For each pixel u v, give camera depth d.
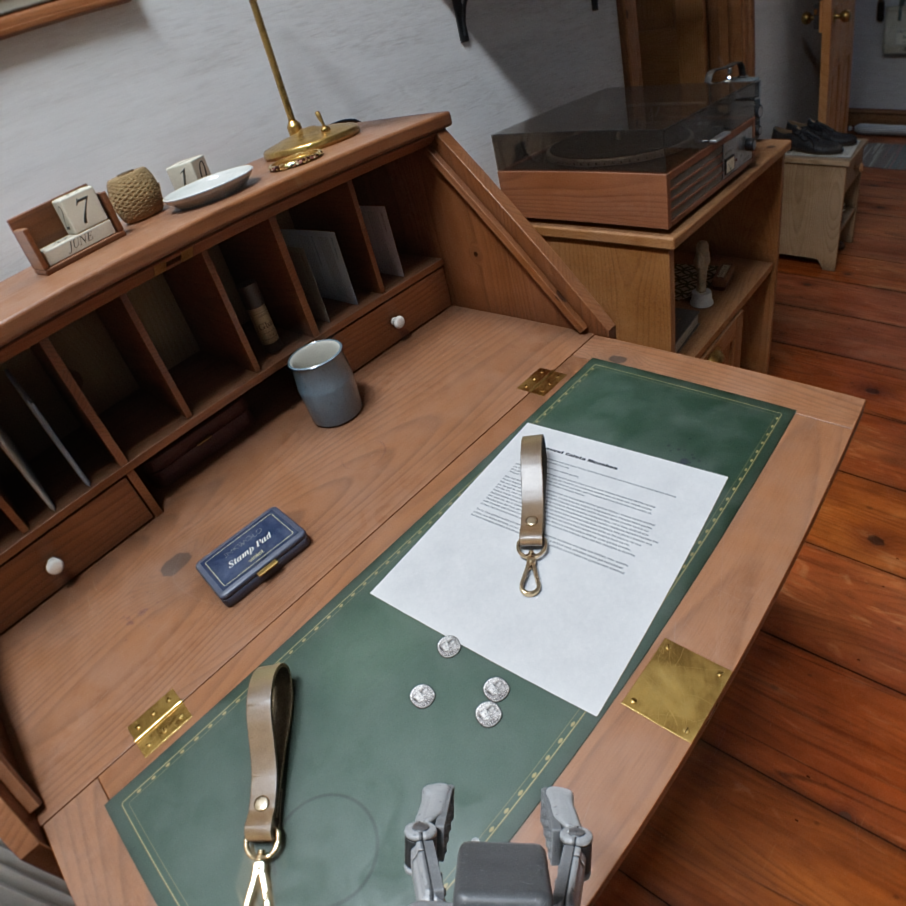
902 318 1.872
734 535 0.455
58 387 0.637
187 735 0.420
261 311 0.701
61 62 0.589
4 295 0.523
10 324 0.445
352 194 0.717
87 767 0.412
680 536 0.466
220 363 0.748
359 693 0.422
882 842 0.797
